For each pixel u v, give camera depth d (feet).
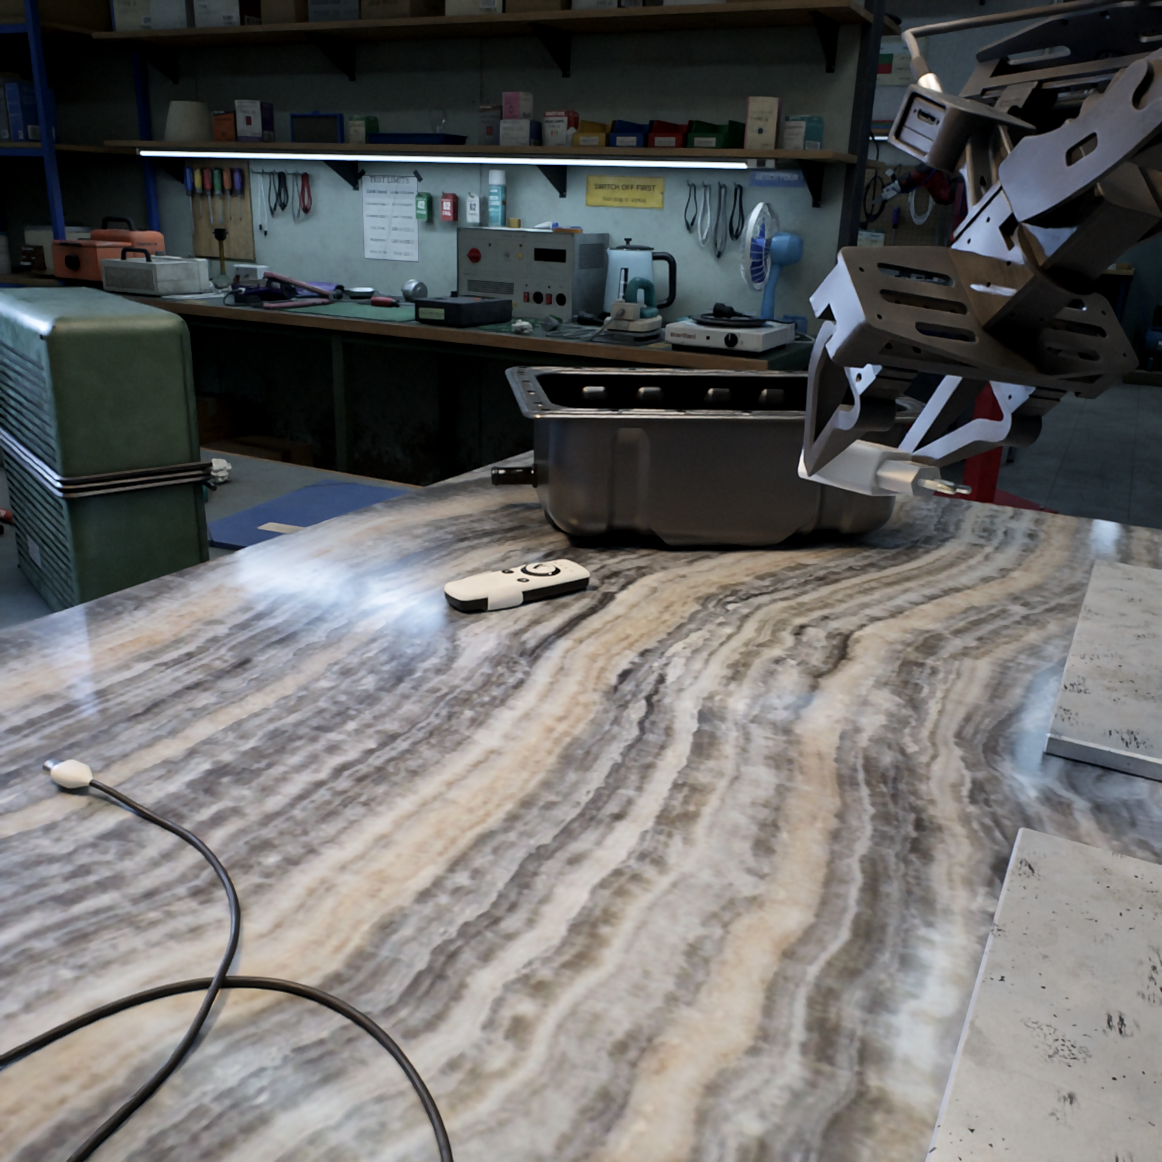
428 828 1.715
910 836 1.744
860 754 2.002
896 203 17.101
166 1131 1.147
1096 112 1.222
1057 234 1.319
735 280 10.242
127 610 2.548
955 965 1.448
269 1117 1.169
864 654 2.457
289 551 3.010
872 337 1.365
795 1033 1.317
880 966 1.440
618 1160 1.133
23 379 3.151
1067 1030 1.278
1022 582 2.986
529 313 10.468
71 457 2.948
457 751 1.957
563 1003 1.352
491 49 10.697
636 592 2.795
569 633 2.512
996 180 1.468
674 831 1.733
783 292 10.066
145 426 3.034
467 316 9.536
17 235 14.581
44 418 3.016
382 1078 1.226
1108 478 16.999
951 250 1.488
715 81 9.797
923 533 3.411
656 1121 1.183
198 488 3.188
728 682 2.285
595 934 1.482
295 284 10.596
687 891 1.582
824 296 1.425
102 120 13.296
